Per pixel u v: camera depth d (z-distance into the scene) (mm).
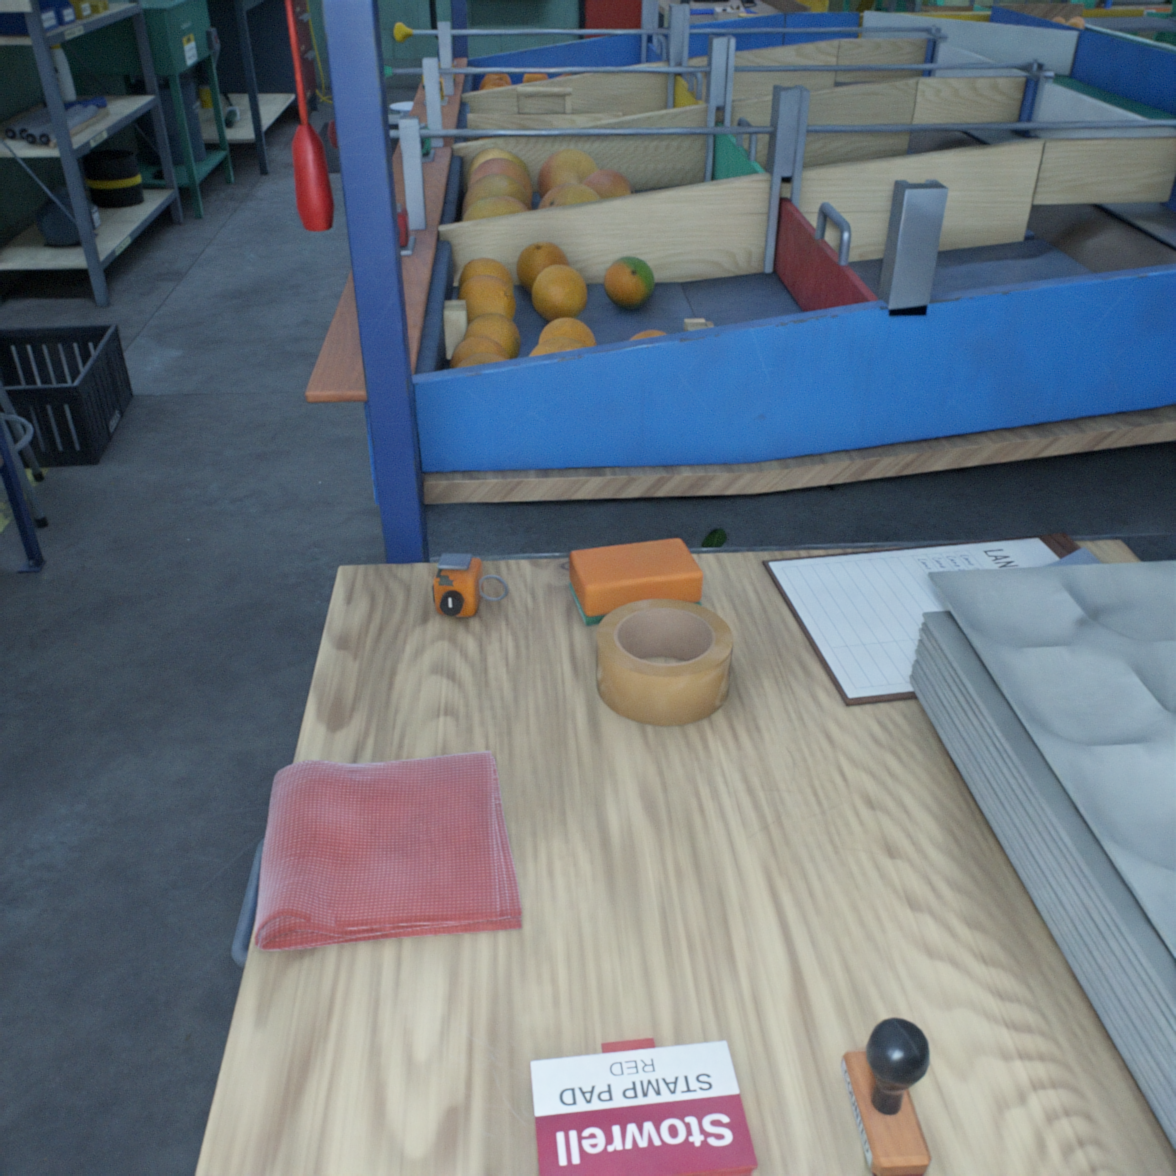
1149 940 585
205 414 3451
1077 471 1562
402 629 990
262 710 2231
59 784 2050
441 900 719
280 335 4043
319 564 2704
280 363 3813
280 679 2317
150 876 1862
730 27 2972
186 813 1987
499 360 1151
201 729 2181
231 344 3964
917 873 750
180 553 2746
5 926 1775
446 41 2438
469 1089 616
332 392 1073
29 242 4460
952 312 1091
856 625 990
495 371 1092
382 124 905
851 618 999
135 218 4778
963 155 1557
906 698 905
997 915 720
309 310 4276
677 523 1435
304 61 7310
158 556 2733
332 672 937
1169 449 1622
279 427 3372
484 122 2278
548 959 689
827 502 1484
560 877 746
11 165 4527
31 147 4052
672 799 809
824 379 1120
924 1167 567
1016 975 681
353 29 866
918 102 2045
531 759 845
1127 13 5875
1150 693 712
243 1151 586
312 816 766
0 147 4048
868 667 938
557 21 8494
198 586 2619
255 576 2657
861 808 802
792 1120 601
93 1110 1512
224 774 2073
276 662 2367
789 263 1522
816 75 2529
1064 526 1430
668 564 1004
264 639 2438
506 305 1398
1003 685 720
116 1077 1553
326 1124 599
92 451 3130
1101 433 1153
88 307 4293
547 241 1581
